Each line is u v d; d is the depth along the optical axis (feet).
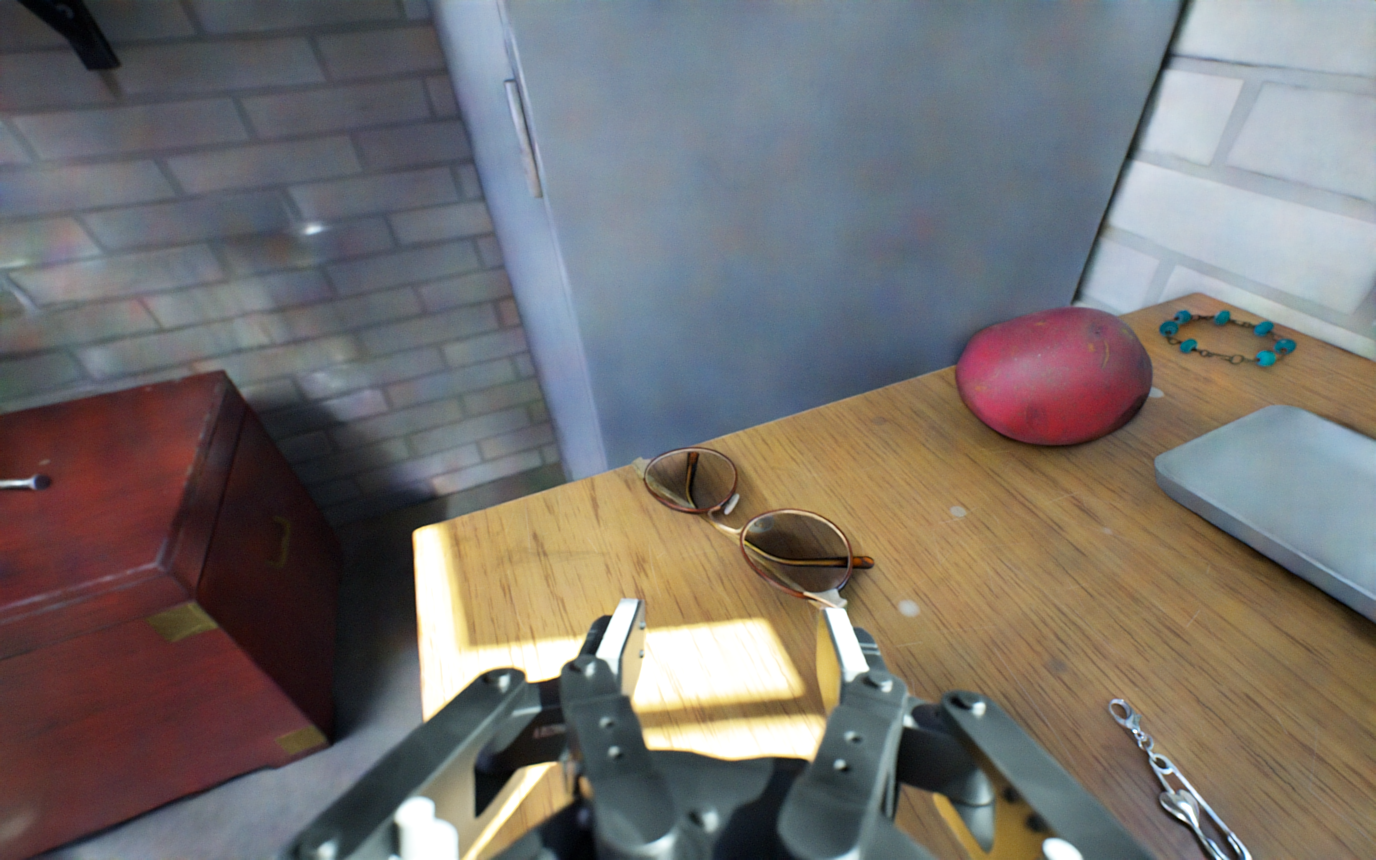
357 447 4.288
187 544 2.596
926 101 1.374
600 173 1.202
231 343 3.636
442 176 3.527
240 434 3.354
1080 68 1.475
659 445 1.659
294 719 3.108
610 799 0.328
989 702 0.467
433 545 1.058
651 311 1.414
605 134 1.166
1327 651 0.837
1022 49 1.391
